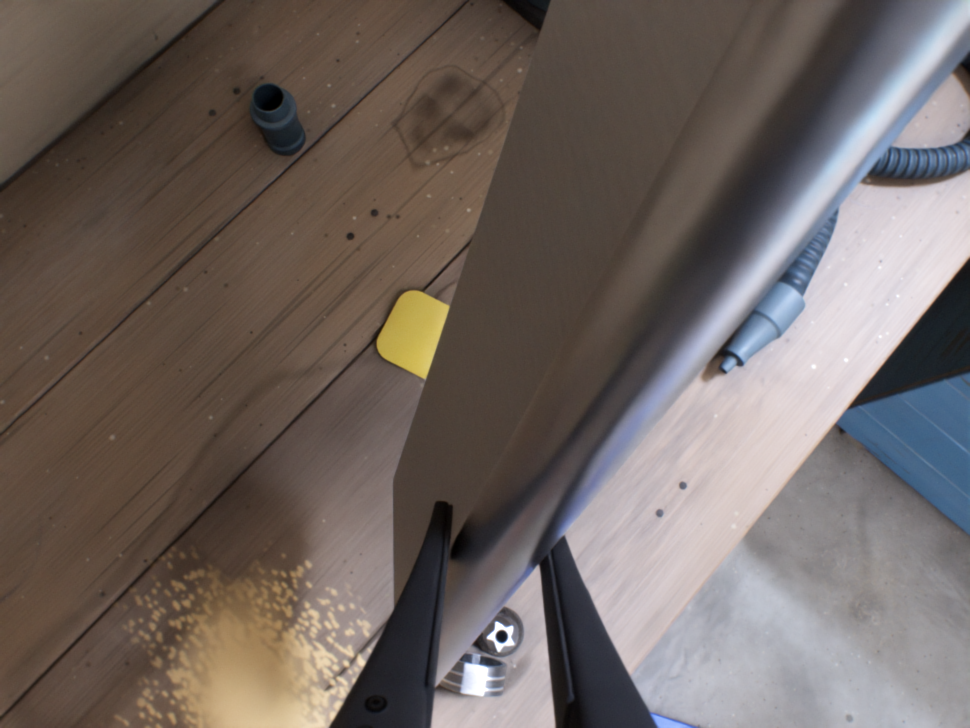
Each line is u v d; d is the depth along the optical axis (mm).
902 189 511
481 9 537
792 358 483
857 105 66
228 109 515
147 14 493
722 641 1260
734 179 76
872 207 507
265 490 458
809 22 64
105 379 471
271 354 477
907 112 68
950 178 513
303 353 477
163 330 479
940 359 1051
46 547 448
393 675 120
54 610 440
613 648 131
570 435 116
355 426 468
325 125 514
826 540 1301
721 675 1248
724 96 74
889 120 68
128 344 477
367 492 459
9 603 440
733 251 81
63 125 503
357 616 442
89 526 451
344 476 460
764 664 1253
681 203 82
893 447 1219
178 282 487
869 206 508
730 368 463
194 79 520
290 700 430
